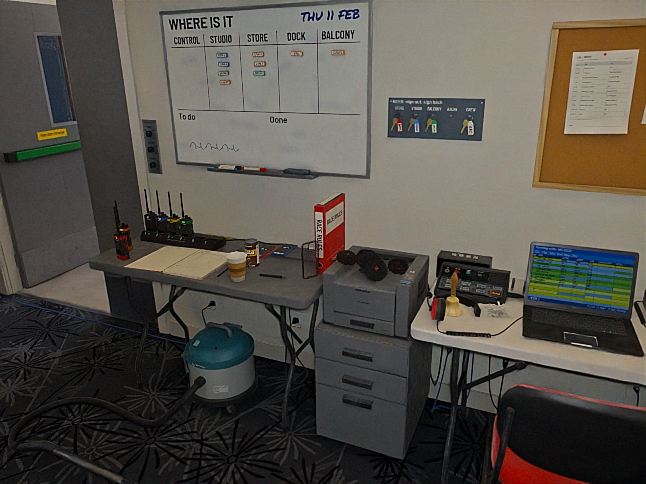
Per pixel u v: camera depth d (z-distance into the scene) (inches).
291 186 99.92
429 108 84.00
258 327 115.07
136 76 106.70
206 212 110.64
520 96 78.35
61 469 85.43
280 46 91.05
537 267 74.83
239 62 95.35
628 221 77.76
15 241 148.54
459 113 82.33
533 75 76.72
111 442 91.31
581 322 70.15
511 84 78.33
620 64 71.43
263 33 91.58
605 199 78.09
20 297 148.75
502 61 77.82
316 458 86.86
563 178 79.12
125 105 113.06
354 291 78.16
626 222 77.92
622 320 70.58
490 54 78.19
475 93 80.83
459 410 98.06
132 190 120.31
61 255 163.01
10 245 148.91
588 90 73.97
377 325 78.42
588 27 71.45
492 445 65.25
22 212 148.91
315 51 88.72
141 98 108.00
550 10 73.22
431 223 90.65
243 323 116.53
